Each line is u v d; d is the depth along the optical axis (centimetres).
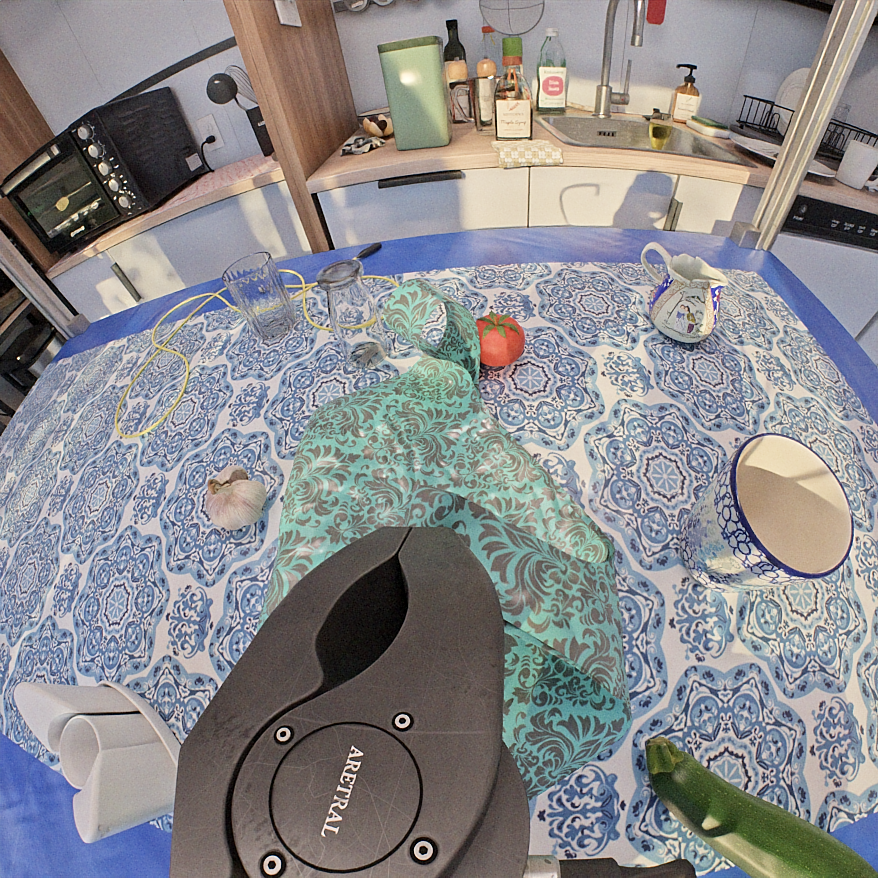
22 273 46.3
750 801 10.9
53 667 22.1
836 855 7.1
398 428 31.0
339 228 63.6
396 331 28.4
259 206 73.9
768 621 18.7
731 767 14.1
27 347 75.7
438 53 41.6
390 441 30.1
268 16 33.7
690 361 33.1
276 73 39.5
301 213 60.3
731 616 19.7
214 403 38.7
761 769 13.4
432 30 62.9
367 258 52.4
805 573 12.5
